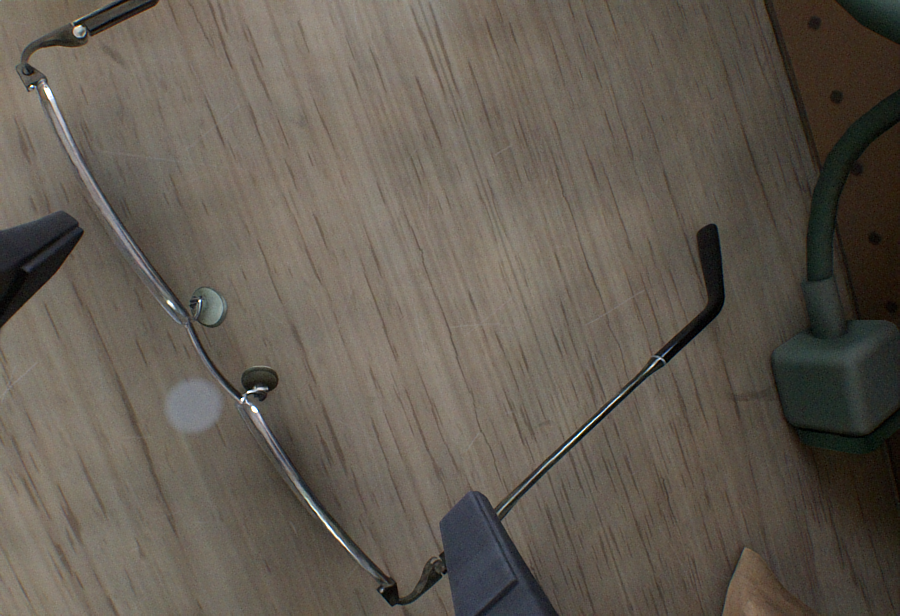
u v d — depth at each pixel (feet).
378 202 0.556
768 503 0.739
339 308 0.541
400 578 0.559
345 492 0.541
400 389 0.562
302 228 0.530
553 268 0.626
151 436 0.483
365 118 0.553
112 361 0.473
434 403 0.574
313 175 0.534
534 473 0.531
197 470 0.495
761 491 0.734
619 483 0.653
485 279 0.596
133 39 0.481
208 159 0.502
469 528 0.372
